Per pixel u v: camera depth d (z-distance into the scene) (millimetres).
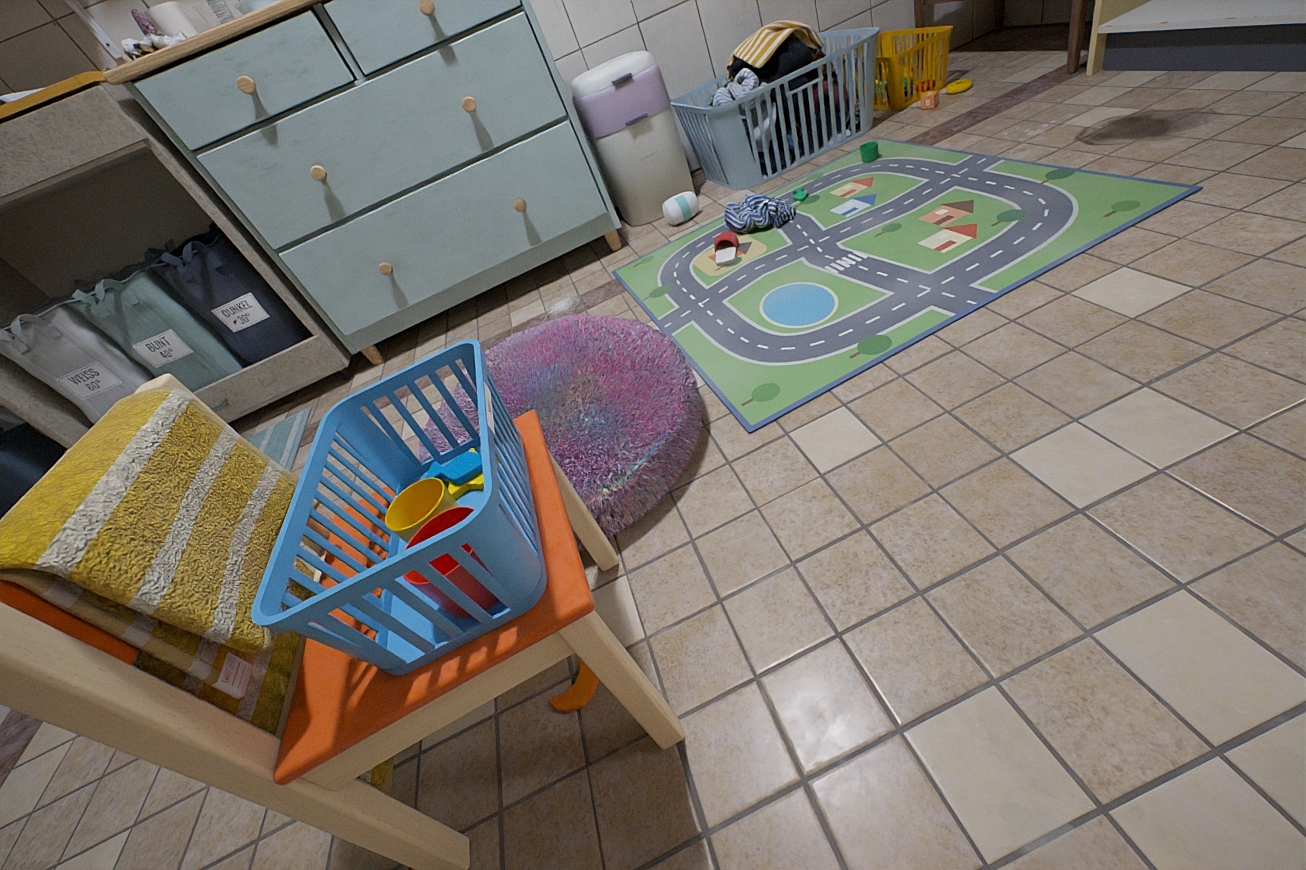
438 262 1527
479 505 362
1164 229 929
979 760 488
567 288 1607
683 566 747
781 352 1023
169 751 360
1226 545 552
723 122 1569
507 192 1488
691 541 775
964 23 2042
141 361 1494
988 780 477
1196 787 436
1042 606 563
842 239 1266
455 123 1372
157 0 1422
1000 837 449
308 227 1394
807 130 1769
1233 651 489
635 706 519
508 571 399
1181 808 430
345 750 407
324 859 617
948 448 744
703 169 1891
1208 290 801
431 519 458
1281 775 427
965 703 523
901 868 454
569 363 862
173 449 437
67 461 387
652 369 898
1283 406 638
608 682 486
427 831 525
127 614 361
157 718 349
